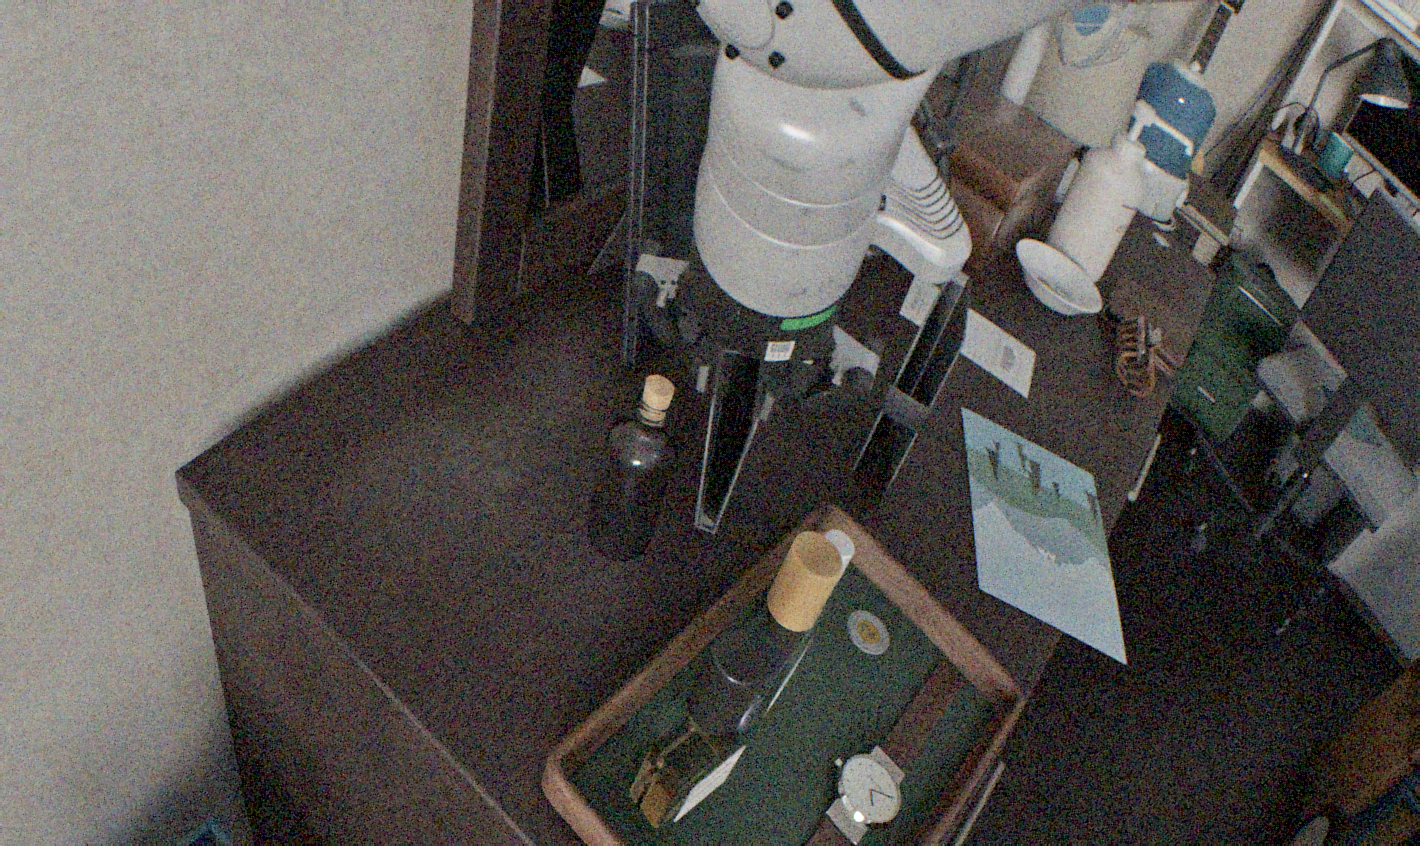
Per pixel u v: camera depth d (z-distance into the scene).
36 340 0.423
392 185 0.520
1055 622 0.490
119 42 0.342
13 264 0.385
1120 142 0.576
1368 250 0.945
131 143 0.384
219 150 0.420
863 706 0.454
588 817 0.408
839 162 0.230
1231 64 1.482
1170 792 1.377
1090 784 1.383
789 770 0.437
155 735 0.734
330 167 0.478
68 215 0.388
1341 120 1.288
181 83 0.378
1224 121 1.597
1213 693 1.479
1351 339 1.061
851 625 0.475
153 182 0.408
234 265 0.481
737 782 0.435
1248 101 1.500
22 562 0.515
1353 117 1.184
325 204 0.495
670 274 0.398
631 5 0.403
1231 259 1.566
